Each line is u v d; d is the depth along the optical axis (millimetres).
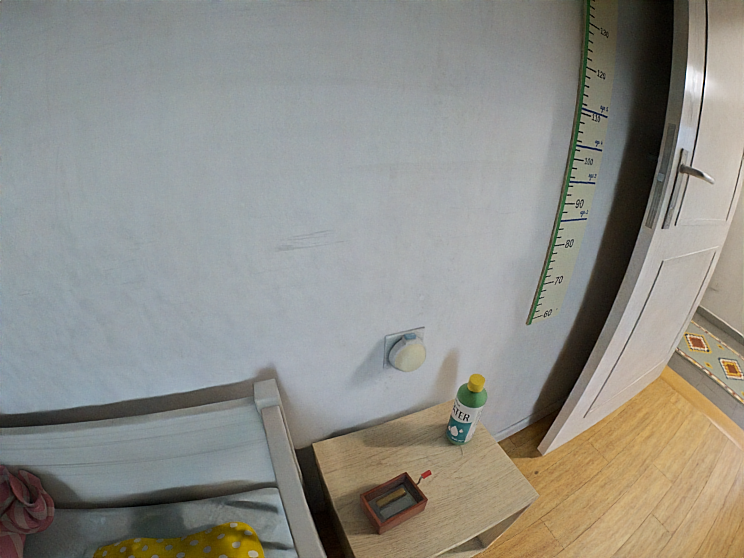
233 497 530
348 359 600
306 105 367
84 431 353
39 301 306
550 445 991
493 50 417
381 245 512
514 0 379
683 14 343
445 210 529
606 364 823
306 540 295
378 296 558
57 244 294
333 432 692
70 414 396
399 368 604
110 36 217
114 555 299
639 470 913
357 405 676
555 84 489
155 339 422
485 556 729
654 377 1290
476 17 379
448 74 414
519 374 919
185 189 353
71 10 170
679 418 1097
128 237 343
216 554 359
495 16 386
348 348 587
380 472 596
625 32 483
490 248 613
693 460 882
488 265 632
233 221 400
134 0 207
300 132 381
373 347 611
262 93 337
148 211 342
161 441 427
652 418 1128
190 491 511
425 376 721
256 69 319
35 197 253
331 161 417
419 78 403
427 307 617
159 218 353
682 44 382
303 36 319
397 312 593
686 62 393
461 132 470
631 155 680
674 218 613
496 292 683
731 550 470
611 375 885
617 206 749
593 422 1105
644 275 664
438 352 697
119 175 304
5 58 145
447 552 709
